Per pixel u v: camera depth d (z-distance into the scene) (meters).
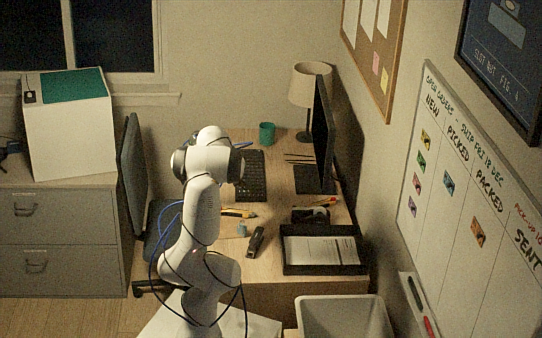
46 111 2.720
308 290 2.389
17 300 3.198
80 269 3.141
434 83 1.764
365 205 2.618
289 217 2.693
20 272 3.125
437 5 1.762
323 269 2.364
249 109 3.321
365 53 2.553
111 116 2.837
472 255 1.502
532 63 1.210
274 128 3.177
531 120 1.203
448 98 1.660
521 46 1.254
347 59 2.944
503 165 1.332
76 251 3.081
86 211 2.963
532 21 1.205
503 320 1.328
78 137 2.834
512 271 1.293
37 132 2.754
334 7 3.069
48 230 3.003
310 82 3.032
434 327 1.729
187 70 3.181
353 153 2.835
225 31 3.091
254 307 2.413
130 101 3.228
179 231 3.014
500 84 1.354
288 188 2.883
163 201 3.213
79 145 2.855
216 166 1.877
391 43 2.184
